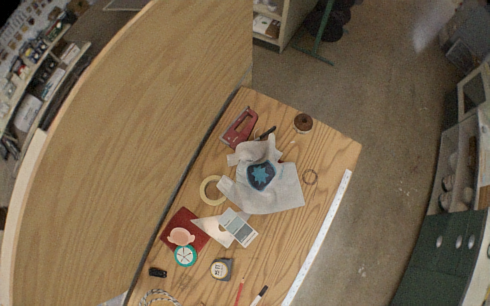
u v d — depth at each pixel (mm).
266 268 883
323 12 1491
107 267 620
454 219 1303
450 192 1575
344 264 1768
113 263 653
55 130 261
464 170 1484
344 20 1744
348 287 1744
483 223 948
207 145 940
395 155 1895
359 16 2142
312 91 1953
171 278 870
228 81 871
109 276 652
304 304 1724
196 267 878
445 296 1062
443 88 2043
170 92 545
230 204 911
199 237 892
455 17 1567
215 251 888
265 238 897
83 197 406
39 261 306
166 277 870
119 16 2110
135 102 436
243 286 873
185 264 819
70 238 401
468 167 1489
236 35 684
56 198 322
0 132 1001
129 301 851
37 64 1082
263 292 854
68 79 1779
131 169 554
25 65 1012
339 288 1743
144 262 931
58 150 286
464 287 924
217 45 617
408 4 2300
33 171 250
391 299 1729
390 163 1883
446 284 1110
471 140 1480
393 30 2139
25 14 1140
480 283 871
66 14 1875
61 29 1112
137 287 861
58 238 358
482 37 1268
